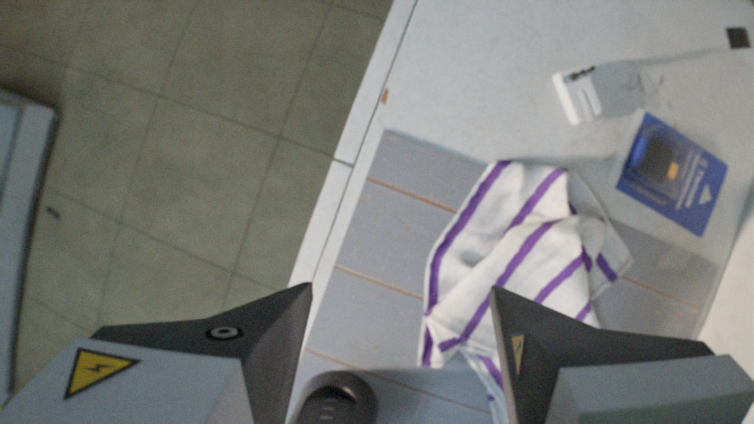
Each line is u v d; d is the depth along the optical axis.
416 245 0.361
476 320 0.345
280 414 0.095
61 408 0.056
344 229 0.366
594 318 0.333
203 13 1.265
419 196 0.358
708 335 0.339
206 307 1.313
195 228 1.302
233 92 1.272
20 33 1.311
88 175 1.317
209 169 1.289
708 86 0.339
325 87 1.256
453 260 0.354
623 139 0.348
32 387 0.059
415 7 0.371
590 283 0.352
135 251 1.319
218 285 1.307
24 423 0.051
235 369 0.069
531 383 0.082
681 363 0.065
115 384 0.063
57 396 0.058
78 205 1.325
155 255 1.315
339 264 0.365
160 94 1.287
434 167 0.356
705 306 0.350
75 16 1.293
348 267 0.365
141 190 1.307
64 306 1.350
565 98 0.340
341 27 1.243
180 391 0.063
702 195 0.345
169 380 0.065
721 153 0.341
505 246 0.328
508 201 0.351
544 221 0.324
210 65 1.272
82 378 0.063
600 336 0.082
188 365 0.069
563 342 0.080
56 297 1.351
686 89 0.341
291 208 1.280
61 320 1.355
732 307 0.321
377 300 0.365
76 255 1.335
